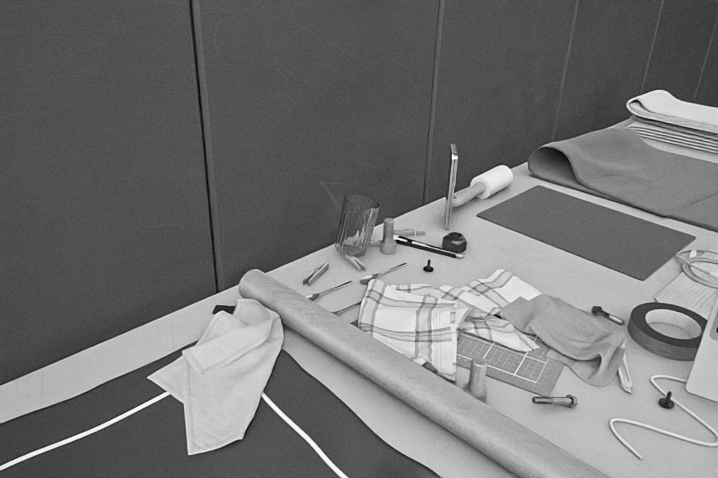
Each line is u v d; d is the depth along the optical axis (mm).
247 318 990
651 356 937
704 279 1123
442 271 1139
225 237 1144
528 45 1635
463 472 733
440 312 970
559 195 1456
